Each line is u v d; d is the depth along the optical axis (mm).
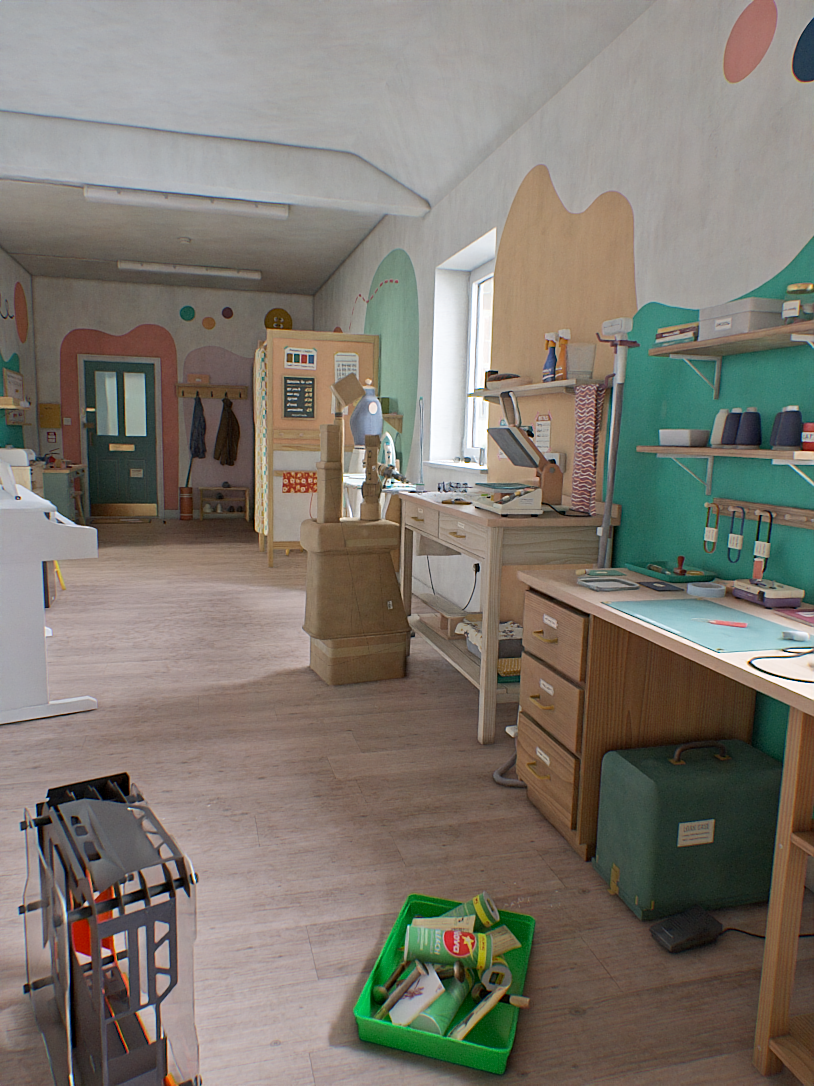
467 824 2345
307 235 7149
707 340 2126
